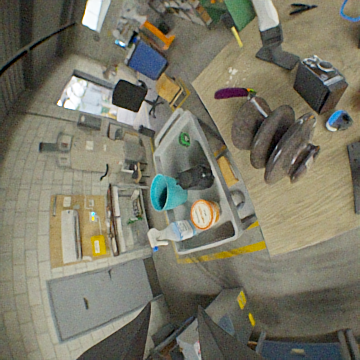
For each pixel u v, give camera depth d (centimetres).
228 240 46.2
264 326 95.0
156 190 69.1
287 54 27.5
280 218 36.3
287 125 22.1
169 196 56.1
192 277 172.9
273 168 23.8
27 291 78.2
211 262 149.4
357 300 42.0
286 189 34.9
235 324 83.6
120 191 255.1
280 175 26.6
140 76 369.4
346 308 46.8
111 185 202.2
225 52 47.1
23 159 118.4
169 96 180.3
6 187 90.1
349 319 42.5
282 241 35.4
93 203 198.5
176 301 202.8
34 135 139.0
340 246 59.1
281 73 31.4
